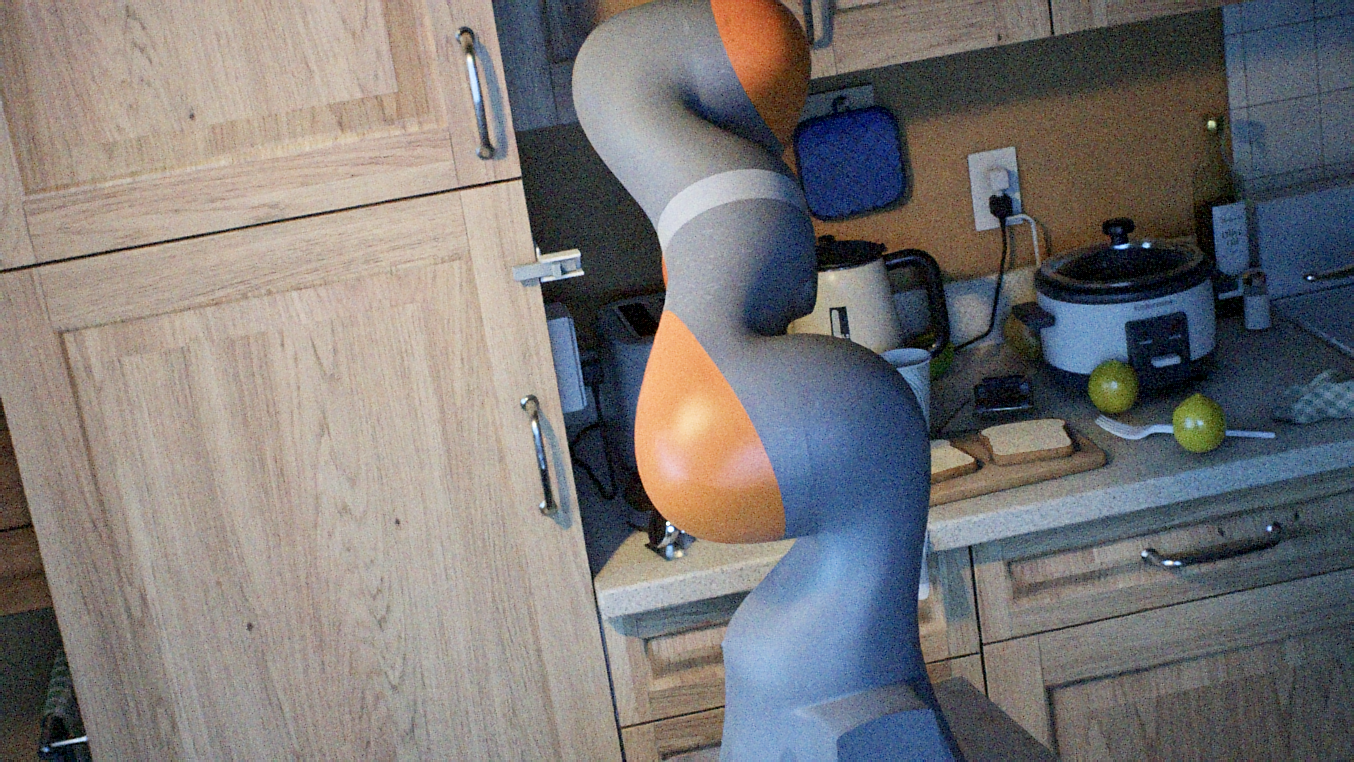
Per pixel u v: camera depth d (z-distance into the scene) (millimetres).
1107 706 2807
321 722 2636
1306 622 2820
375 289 2508
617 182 3133
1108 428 2838
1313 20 3230
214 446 2522
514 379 2558
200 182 2437
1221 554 2722
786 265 1971
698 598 2633
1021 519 2675
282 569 2576
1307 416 2787
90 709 2582
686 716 2712
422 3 2425
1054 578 2745
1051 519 2682
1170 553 2762
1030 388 3028
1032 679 2777
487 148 2442
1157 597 2775
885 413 1861
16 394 2467
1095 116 3224
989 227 3238
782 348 1880
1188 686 2819
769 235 1963
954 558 2713
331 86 2433
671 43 2083
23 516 2793
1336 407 2790
